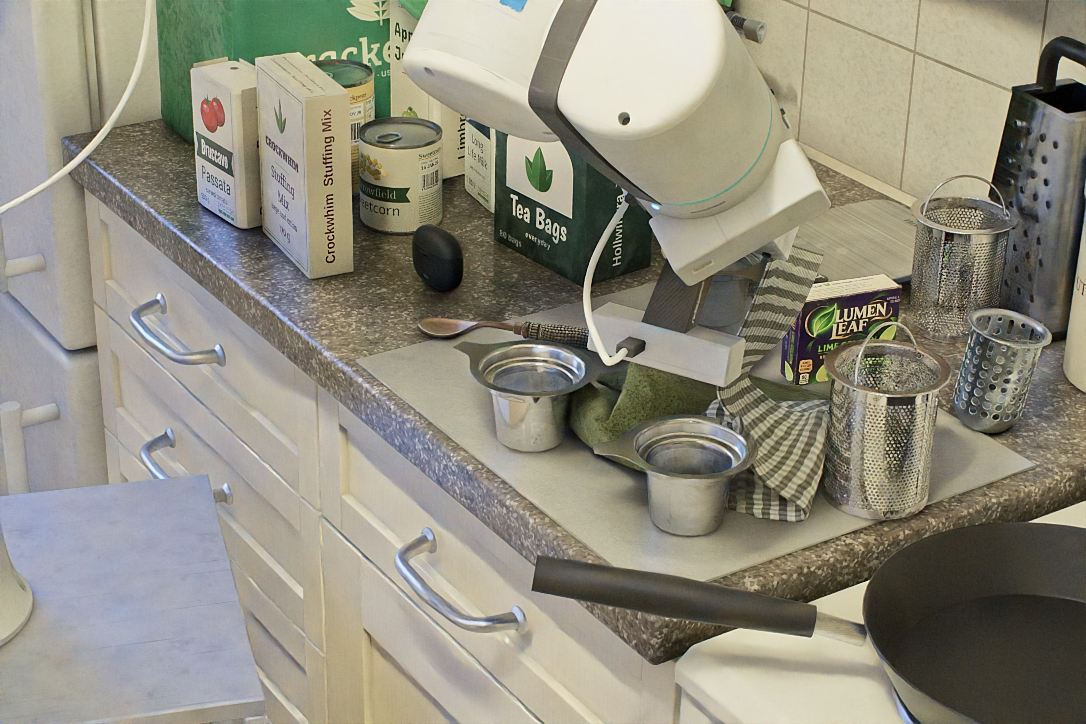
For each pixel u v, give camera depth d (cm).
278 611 191.3
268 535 191.2
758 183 117.6
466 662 160.5
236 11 189.3
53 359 221.6
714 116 107.7
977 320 153.3
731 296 167.6
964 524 145.0
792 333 158.6
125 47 207.8
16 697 154.2
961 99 186.0
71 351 220.6
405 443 156.0
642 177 112.3
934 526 143.3
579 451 150.3
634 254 178.5
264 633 197.8
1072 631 132.3
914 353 143.7
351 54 199.1
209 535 175.0
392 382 159.4
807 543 139.6
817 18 200.0
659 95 105.2
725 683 129.4
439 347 165.0
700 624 133.9
